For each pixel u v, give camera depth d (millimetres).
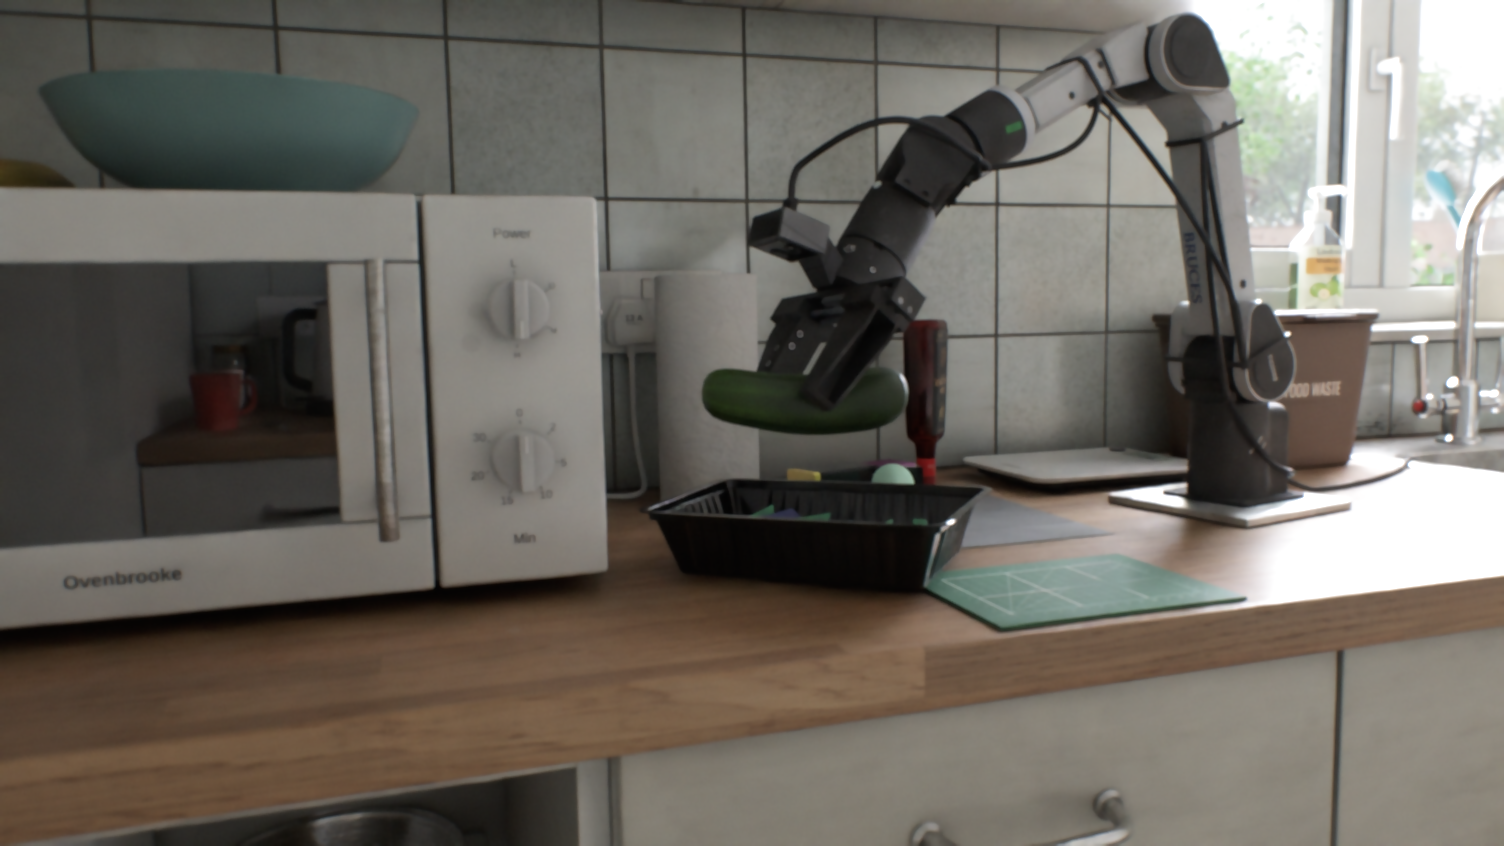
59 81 690
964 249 1257
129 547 648
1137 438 1356
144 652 631
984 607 683
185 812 500
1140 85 921
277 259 659
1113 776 690
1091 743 682
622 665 593
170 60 988
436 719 532
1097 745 684
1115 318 1330
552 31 1091
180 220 640
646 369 1153
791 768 618
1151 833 703
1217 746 714
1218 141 940
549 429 719
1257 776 727
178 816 499
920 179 807
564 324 716
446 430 699
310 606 724
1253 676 718
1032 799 672
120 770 490
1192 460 1010
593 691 556
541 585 768
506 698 545
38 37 955
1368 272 1696
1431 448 1356
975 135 837
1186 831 712
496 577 717
